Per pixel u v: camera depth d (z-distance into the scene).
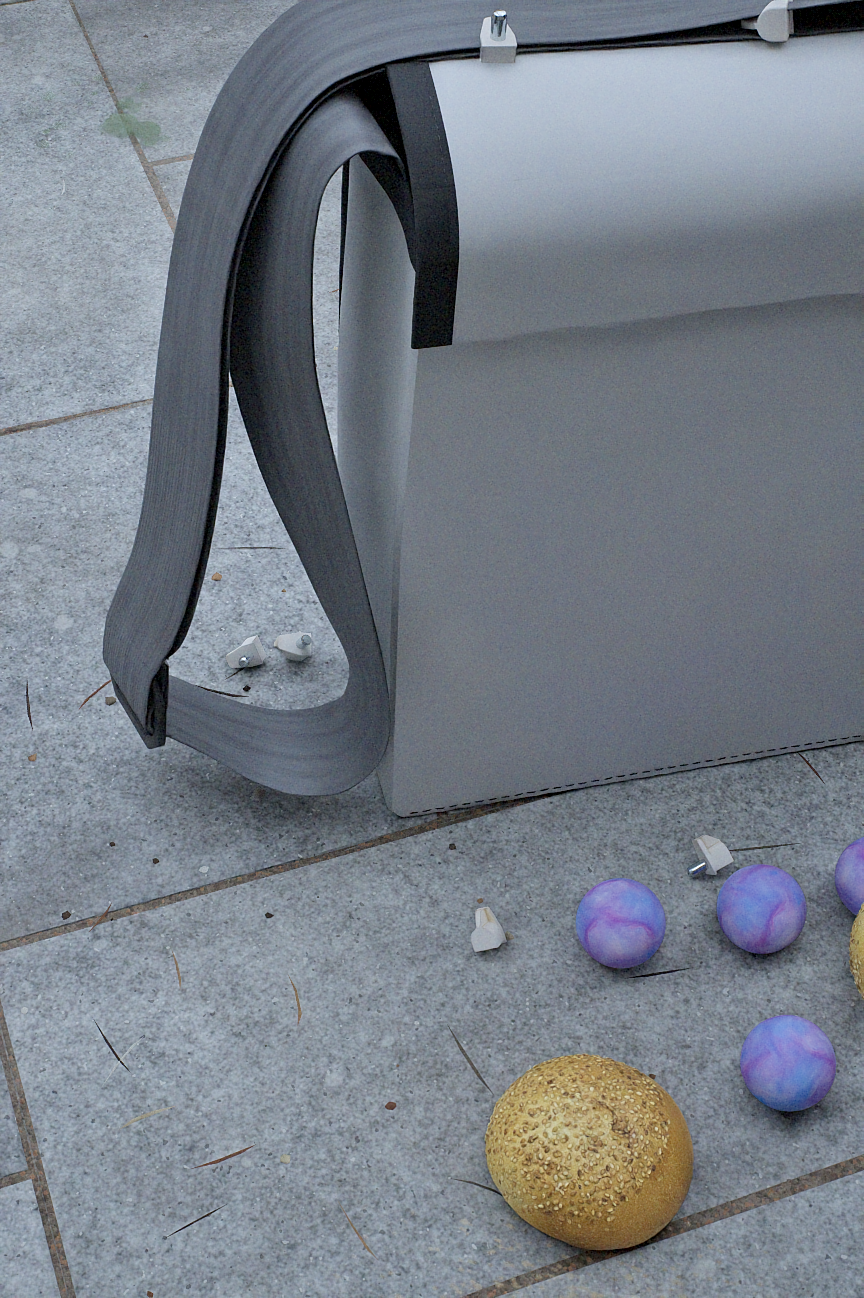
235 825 0.813
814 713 0.827
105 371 1.000
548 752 0.804
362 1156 0.715
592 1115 0.688
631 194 0.593
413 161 0.577
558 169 0.587
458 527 0.687
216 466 0.681
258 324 0.639
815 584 0.759
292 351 0.632
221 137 0.622
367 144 0.576
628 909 0.749
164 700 0.771
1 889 0.787
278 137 0.594
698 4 0.613
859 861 0.773
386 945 0.776
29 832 0.806
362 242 0.630
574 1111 0.688
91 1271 0.682
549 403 0.651
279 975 0.765
